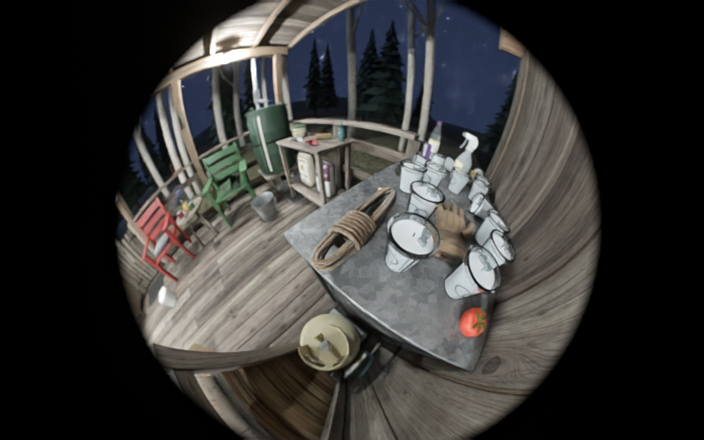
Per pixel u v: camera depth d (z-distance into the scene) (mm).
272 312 797
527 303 88
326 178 1215
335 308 895
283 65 1717
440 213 338
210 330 494
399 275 242
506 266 206
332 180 1258
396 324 181
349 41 1300
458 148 5881
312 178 1450
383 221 335
